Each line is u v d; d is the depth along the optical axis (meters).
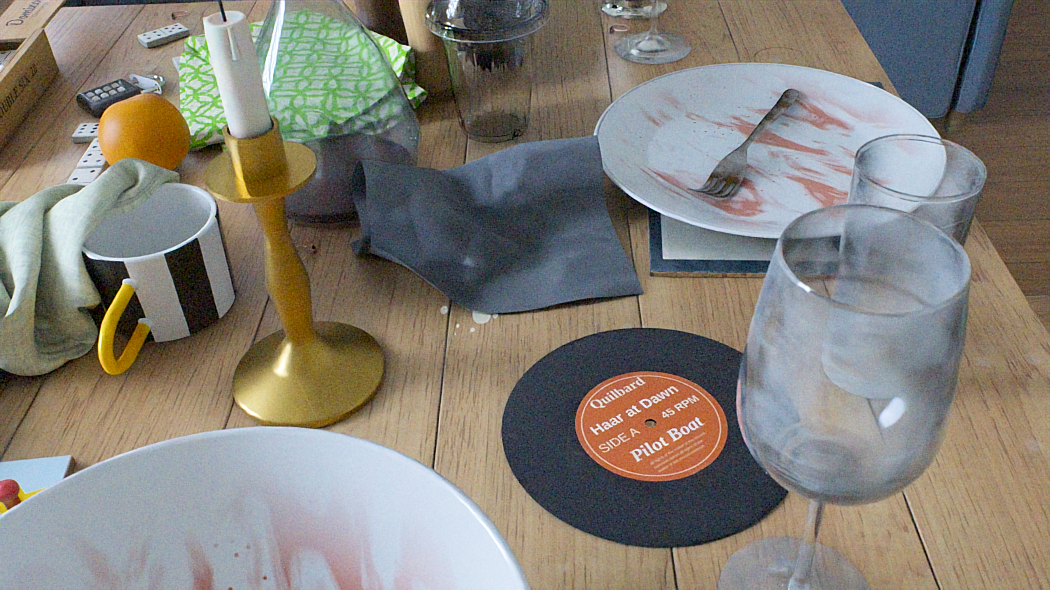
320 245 0.738
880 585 0.489
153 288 0.627
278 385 0.598
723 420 0.578
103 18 1.099
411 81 0.884
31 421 0.604
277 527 0.458
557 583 0.497
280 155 0.520
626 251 0.716
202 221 0.688
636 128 0.819
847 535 0.513
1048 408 0.577
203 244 0.635
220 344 0.653
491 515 0.533
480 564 0.403
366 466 0.442
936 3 2.053
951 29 2.089
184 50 1.023
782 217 0.720
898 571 0.495
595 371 0.615
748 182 0.760
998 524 0.514
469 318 0.664
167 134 0.789
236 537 0.458
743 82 0.869
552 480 0.548
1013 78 2.513
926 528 0.514
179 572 0.453
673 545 0.511
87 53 1.027
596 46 0.989
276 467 0.453
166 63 1.000
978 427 0.568
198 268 0.637
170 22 1.082
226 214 0.776
